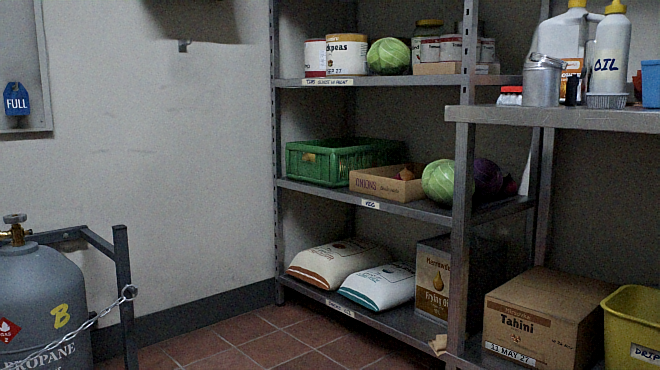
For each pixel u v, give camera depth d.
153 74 1.706
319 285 1.948
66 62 1.522
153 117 1.727
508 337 1.313
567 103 1.195
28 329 1.234
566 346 1.205
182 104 1.791
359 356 1.751
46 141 1.515
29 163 1.493
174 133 1.785
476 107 1.173
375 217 2.292
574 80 1.182
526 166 1.715
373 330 1.941
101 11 1.568
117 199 1.683
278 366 1.689
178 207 1.834
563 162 1.618
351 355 1.758
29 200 1.506
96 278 1.671
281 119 2.088
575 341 1.188
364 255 2.075
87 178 1.609
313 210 2.276
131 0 1.624
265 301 2.153
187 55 1.778
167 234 1.820
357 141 2.253
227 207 1.973
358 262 2.035
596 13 1.487
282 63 2.053
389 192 1.649
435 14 1.913
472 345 1.405
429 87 1.977
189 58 1.784
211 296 1.970
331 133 2.285
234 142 1.954
